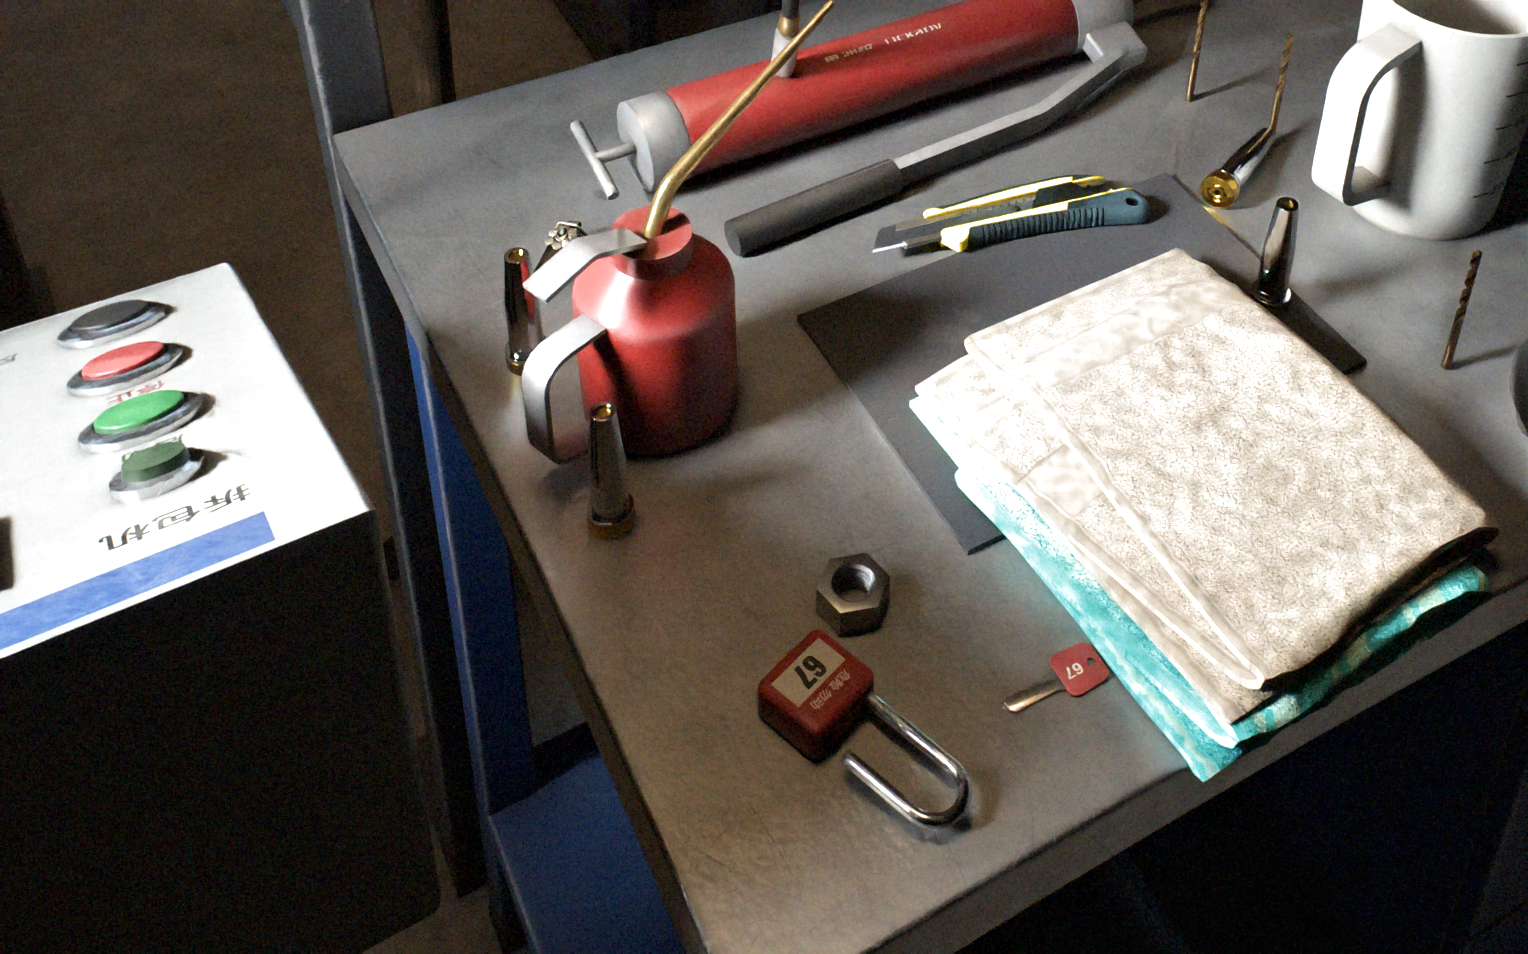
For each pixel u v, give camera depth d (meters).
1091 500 0.860
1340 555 0.840
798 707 0.774
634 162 1.071
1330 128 1.002
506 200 1.060
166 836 0.621
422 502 1.315
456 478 1.229
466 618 1.308
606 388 0.882
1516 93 1.007
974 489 0.879
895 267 1.029
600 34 2.609
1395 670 0.851
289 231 2.251
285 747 0.628
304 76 2.509
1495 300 1.035
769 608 0.837
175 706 0.592
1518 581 0.876
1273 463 0.882
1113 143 1.134
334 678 0.623
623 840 1.430
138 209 2.273
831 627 0.830
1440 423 0.954
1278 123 1.161
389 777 0.665
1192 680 0.792
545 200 1.062
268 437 0.666
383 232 1.033
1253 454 0.886
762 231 1.024
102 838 0.606
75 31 2.568
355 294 1.198
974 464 0.892
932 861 0.745
